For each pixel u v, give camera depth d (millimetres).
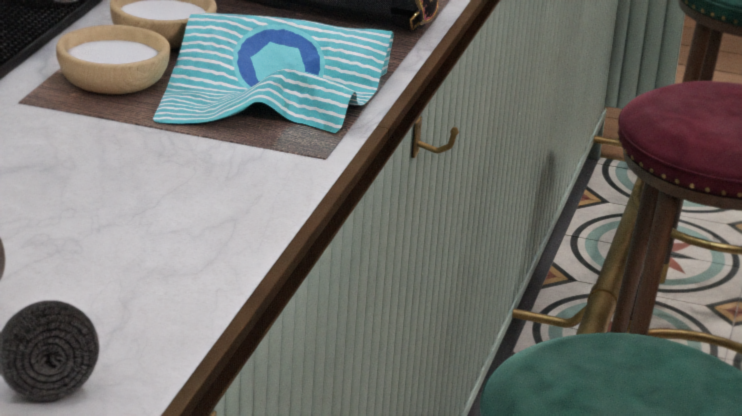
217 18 1996
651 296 2756
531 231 3528
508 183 3139
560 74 3515
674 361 2080
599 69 4089
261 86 1875
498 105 2899
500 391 2022
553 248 3962
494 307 3243
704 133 2666
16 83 1944
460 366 3009
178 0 2110
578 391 2011
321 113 1881
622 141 2730
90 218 1677
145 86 1922
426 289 2615
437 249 2634
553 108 3505
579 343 2105
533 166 3387
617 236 3568
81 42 1973
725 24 3274
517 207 3289
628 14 4264
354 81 1977
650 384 2036
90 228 1660
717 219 4141
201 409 1448
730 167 2605
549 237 3757
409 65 2059
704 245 3422
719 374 2062
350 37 1995
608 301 3331
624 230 3585
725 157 2614
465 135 2685
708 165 2611
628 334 2133
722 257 3975
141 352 1474
